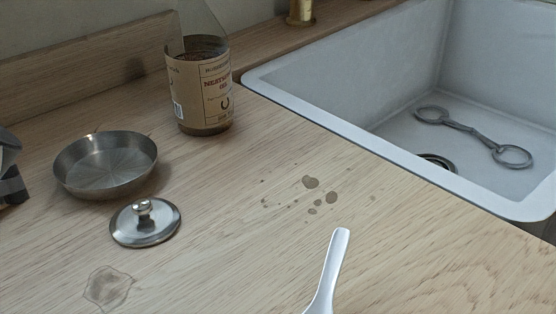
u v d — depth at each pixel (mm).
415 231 485
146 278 445
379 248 468
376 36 921
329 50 841
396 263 454
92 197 519
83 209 519
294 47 820
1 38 618
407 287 432
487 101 1094
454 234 482
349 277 442
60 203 527
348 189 537
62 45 653
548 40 956
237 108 676
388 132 1032
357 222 496
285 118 653
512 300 421
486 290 429
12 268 458
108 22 702
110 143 598
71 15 663
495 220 496
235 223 498
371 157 582
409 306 417
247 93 708
